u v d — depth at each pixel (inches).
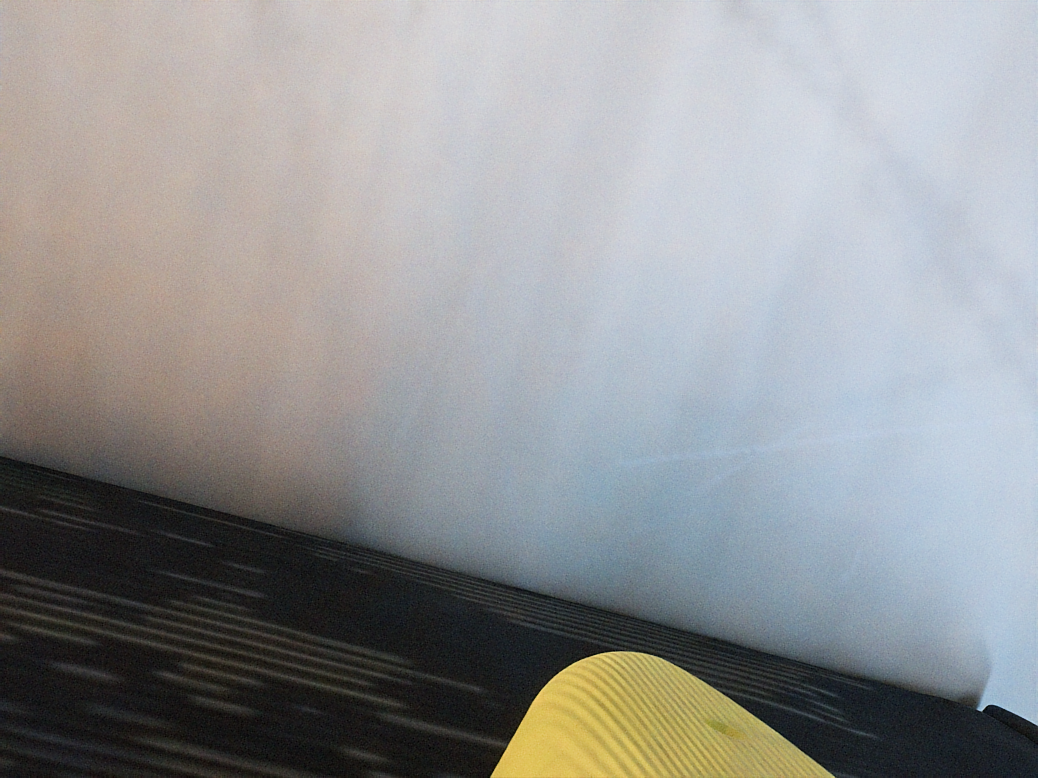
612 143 3.59
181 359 3.69
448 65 3.54
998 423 3.77
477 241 3.64
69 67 3.52
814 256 3.66
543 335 3.69
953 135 3.60
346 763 2.62
